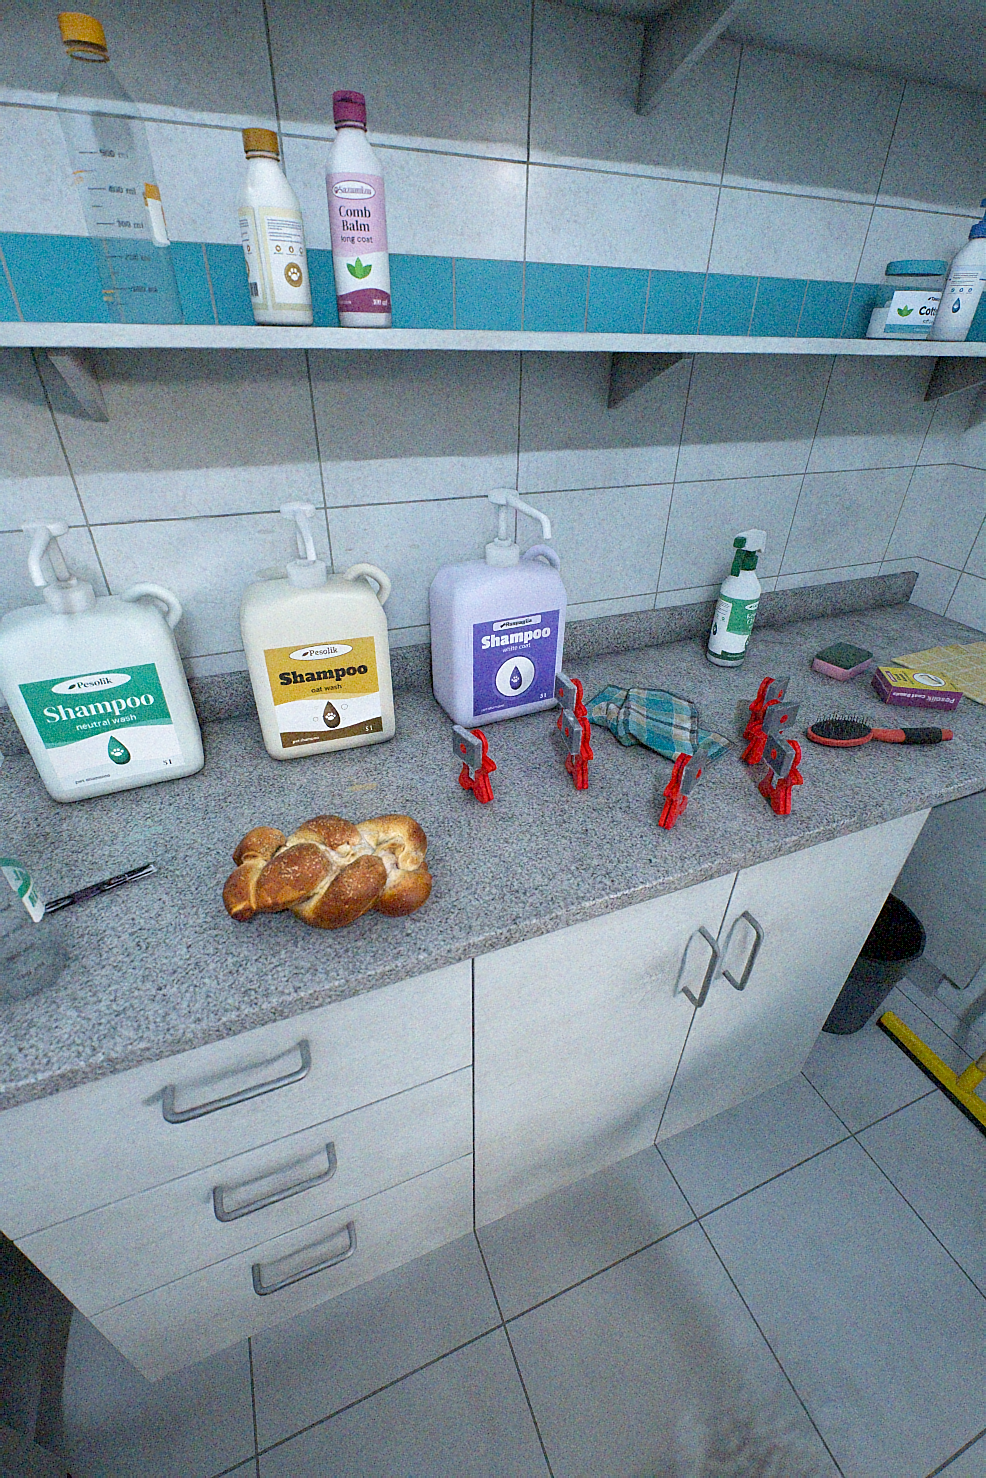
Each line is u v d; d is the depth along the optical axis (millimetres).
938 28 756
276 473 862
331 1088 713
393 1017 691
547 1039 842
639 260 900
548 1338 1055
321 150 713
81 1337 1043
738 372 1047
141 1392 990
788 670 1167
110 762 799
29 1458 822
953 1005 1576
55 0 588
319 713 870
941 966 1562
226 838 759
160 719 799
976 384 1141
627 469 1059
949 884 1502
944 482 1361
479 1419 974
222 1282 841
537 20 727
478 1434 960
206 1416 970
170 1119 585
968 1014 1543
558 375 939
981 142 1005
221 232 716
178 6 619
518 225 823
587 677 1128
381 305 711
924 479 1333
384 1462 934
